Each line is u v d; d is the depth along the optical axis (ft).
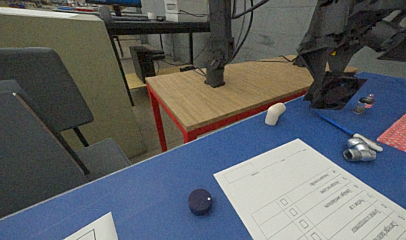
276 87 1.758
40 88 1.672
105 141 2.268
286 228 0.624
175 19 5.597
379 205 0.720
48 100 1.742
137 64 6.057
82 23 2.276
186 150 0.962
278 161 0.907
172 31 5.509
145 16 9.131
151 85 1.705
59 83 1.749
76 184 1.546
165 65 10.708
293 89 1.727
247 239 0.591
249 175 0.823
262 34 5.467
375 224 0.656
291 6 4.473
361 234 0.623
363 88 1.858
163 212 0.662
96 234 0.594
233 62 7.111
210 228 0.618
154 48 15.286
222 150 0.971
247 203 0.701
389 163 0.927
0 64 1.472
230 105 1.385
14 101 1.024
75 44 2.345
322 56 1.006
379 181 0.824
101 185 0.754
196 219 0.643
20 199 1.330
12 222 0.631
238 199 0.715
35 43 2.153
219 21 1.334
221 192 0.744
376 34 1.450
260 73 2.149
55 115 1.825
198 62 9.632
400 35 1.264
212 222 0.636
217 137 1.069
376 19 1.430
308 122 1.250
